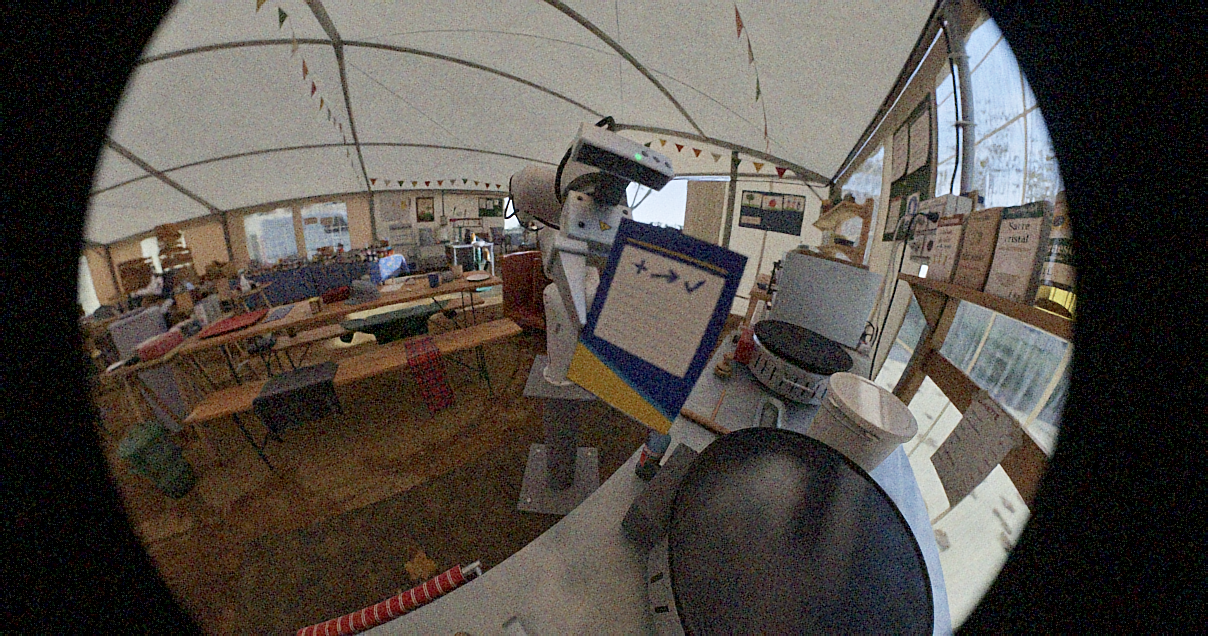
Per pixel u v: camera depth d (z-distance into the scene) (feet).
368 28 2.922
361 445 2.836
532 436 3.898
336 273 7.921
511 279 7.452
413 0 2.322
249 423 1.919
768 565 0.311
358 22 2.484
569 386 2.152
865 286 1.586
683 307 0.389
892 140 1.507
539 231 17.214
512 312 7.643
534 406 4.669
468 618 0.375
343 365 2.884
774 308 2.605
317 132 5.970
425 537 1.835
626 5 2.617
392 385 4.576
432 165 13.483
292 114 4.176
